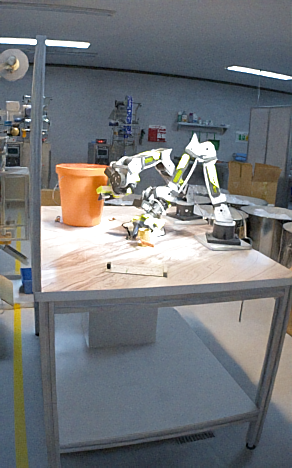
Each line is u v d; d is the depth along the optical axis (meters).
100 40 4.606
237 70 6.040
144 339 1.956
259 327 2.684
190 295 1.238
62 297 1.110
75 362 1.752
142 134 7.160
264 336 2.557
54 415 1.217
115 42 4.689
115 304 1.183
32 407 1.738
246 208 3.966
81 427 1.335
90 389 1.564
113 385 1.603
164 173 1.887
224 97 7.515
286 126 5.089
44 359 1.155
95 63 6.329
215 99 7.473
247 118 7.771
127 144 6.840
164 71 6.814
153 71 6.899
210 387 1.621
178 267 1.367
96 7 3.264
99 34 4.295
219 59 5.303
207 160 1.596
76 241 1.601
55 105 6.661
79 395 1.519
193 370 1.746
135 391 1.572
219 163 7.186
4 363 2.067
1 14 3.445
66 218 1.844
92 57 5.785
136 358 1.823
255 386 2.002
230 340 2.493
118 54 5.472
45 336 1.148
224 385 1.637
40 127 0.977
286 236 3.005
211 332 2.592
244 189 4.861
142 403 1.498
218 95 7.469
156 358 1.832
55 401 1.204
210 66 5.932
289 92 7.868
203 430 1.418
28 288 2.976
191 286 1.219
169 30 3.958
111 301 1.167
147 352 1.881
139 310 1.905
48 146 5.942
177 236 1.777
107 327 1.881
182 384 1.637
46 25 3.909
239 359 2.269
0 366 2.035
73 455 1.468
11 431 1.562
